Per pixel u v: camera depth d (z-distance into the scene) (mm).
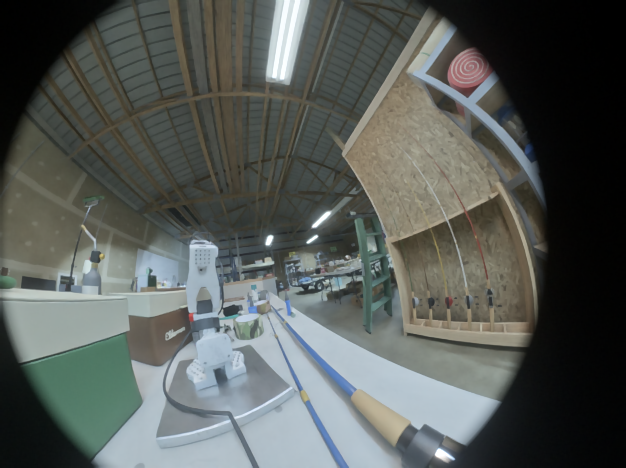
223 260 7359
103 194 1283
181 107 1392
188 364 147
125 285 1830
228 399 84
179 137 1927
